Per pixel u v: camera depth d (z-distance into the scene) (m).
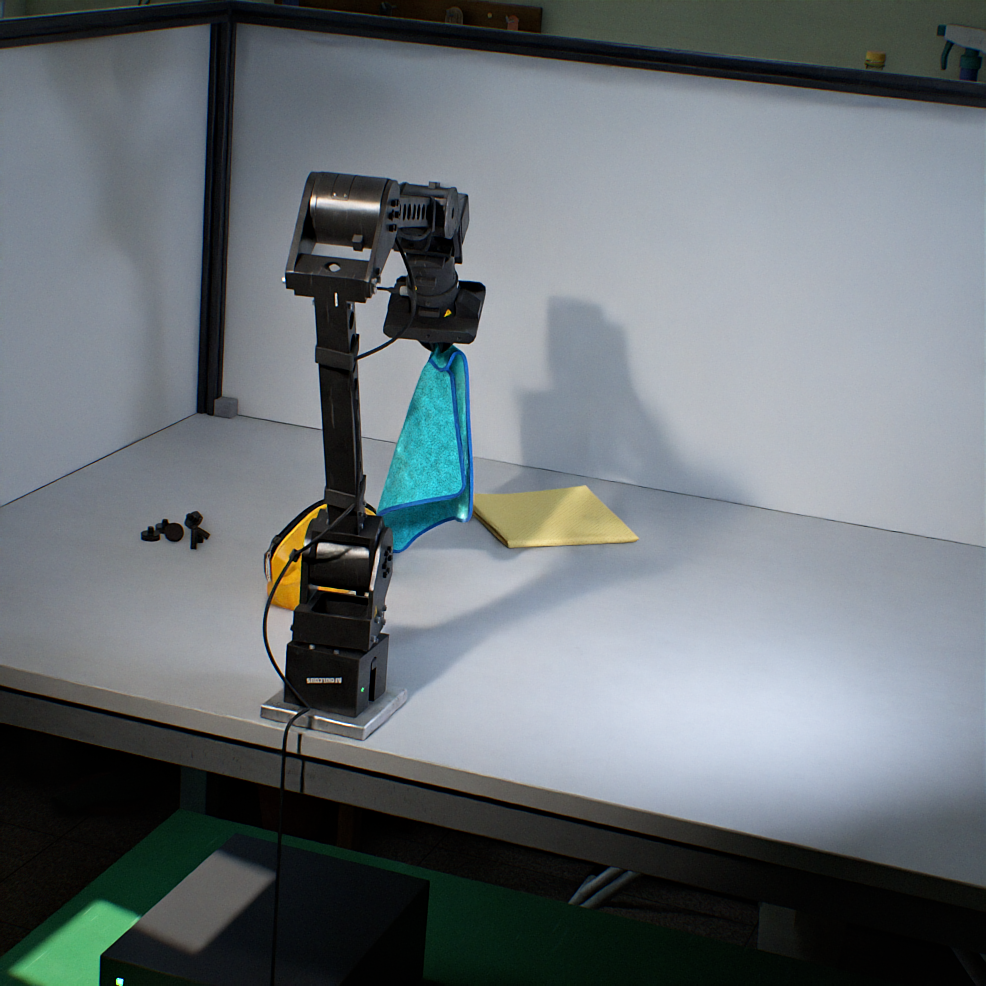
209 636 2.434
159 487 2.952
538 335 3.129
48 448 2.911
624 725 2.281
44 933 3.081
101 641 2.394
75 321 2.921
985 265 2.879
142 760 4.210
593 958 3.135
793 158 2.931
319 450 3.185
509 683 2.369
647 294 3.055
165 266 3.146
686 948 3.185
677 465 3.107
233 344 3.308
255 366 3.305
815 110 2.904
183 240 3.187
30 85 2.709
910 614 2.690
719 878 2.086
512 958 3.116
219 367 3.315
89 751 4.096
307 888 2.945
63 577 2.582
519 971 3.082
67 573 2.596
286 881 2.960
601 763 2.183
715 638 2.554
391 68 3.100
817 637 2.585
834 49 3.395
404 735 2.211
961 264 2.890
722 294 3.017
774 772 2.194
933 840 2.070
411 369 3.214
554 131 3.040
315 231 2.031
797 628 2.610
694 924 3.743
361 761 2.181
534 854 3.952
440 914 3.226
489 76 3.052
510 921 3.222
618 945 3.177
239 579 2.623
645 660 2.468
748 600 2.693
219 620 2.485
